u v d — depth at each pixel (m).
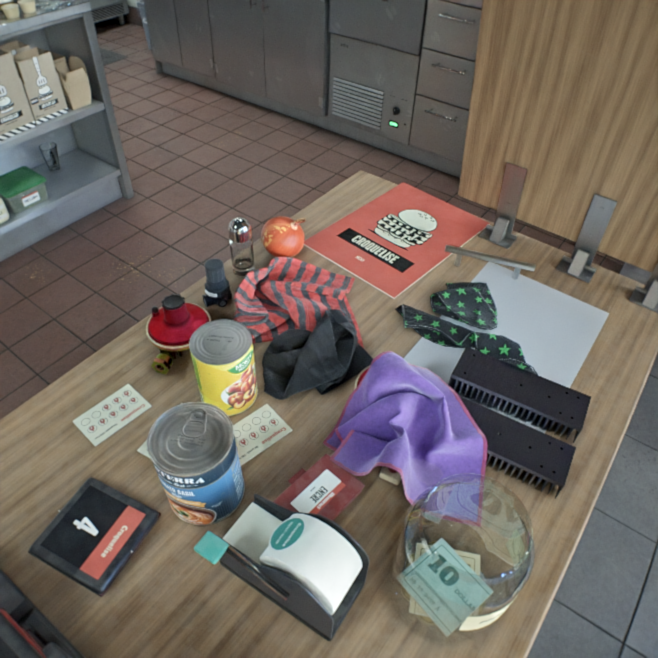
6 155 2.464
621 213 0.837
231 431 0.560
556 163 0.849
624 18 0.649
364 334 0.820
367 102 2.966
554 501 0.633
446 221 1.036
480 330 0.832
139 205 2.681
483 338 0.785
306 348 0.757
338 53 2.908
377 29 2.676
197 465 0.532
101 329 2.072
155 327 0.758
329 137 3.253
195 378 0.751
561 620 1.373
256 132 3.275
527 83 0.787
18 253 2.390
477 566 0.562
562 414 0.684
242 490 0.622
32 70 2.086
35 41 2.335
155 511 0.597
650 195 0.787
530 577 0.569
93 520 0.585
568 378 0.768
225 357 0.646
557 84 0.761
